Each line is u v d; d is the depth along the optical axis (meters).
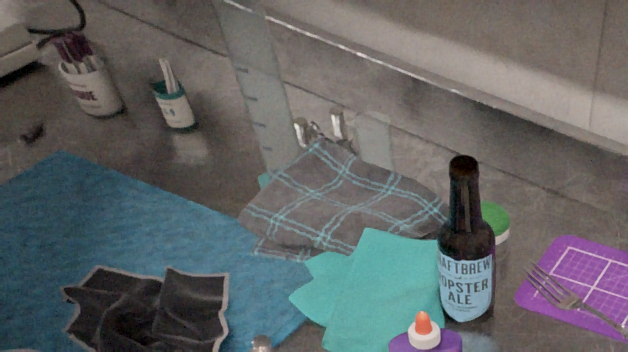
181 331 0.865
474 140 1.035
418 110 1.050
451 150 1.074
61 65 1.062
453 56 0.985
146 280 0.915
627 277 0.935
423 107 1.040
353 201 0.934
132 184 1.017
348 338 0.856
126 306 0.842
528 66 0.934
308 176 0.952
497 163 1.043
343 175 0.954
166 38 1.212
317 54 1.076
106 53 1.186
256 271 0.932
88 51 1.051
